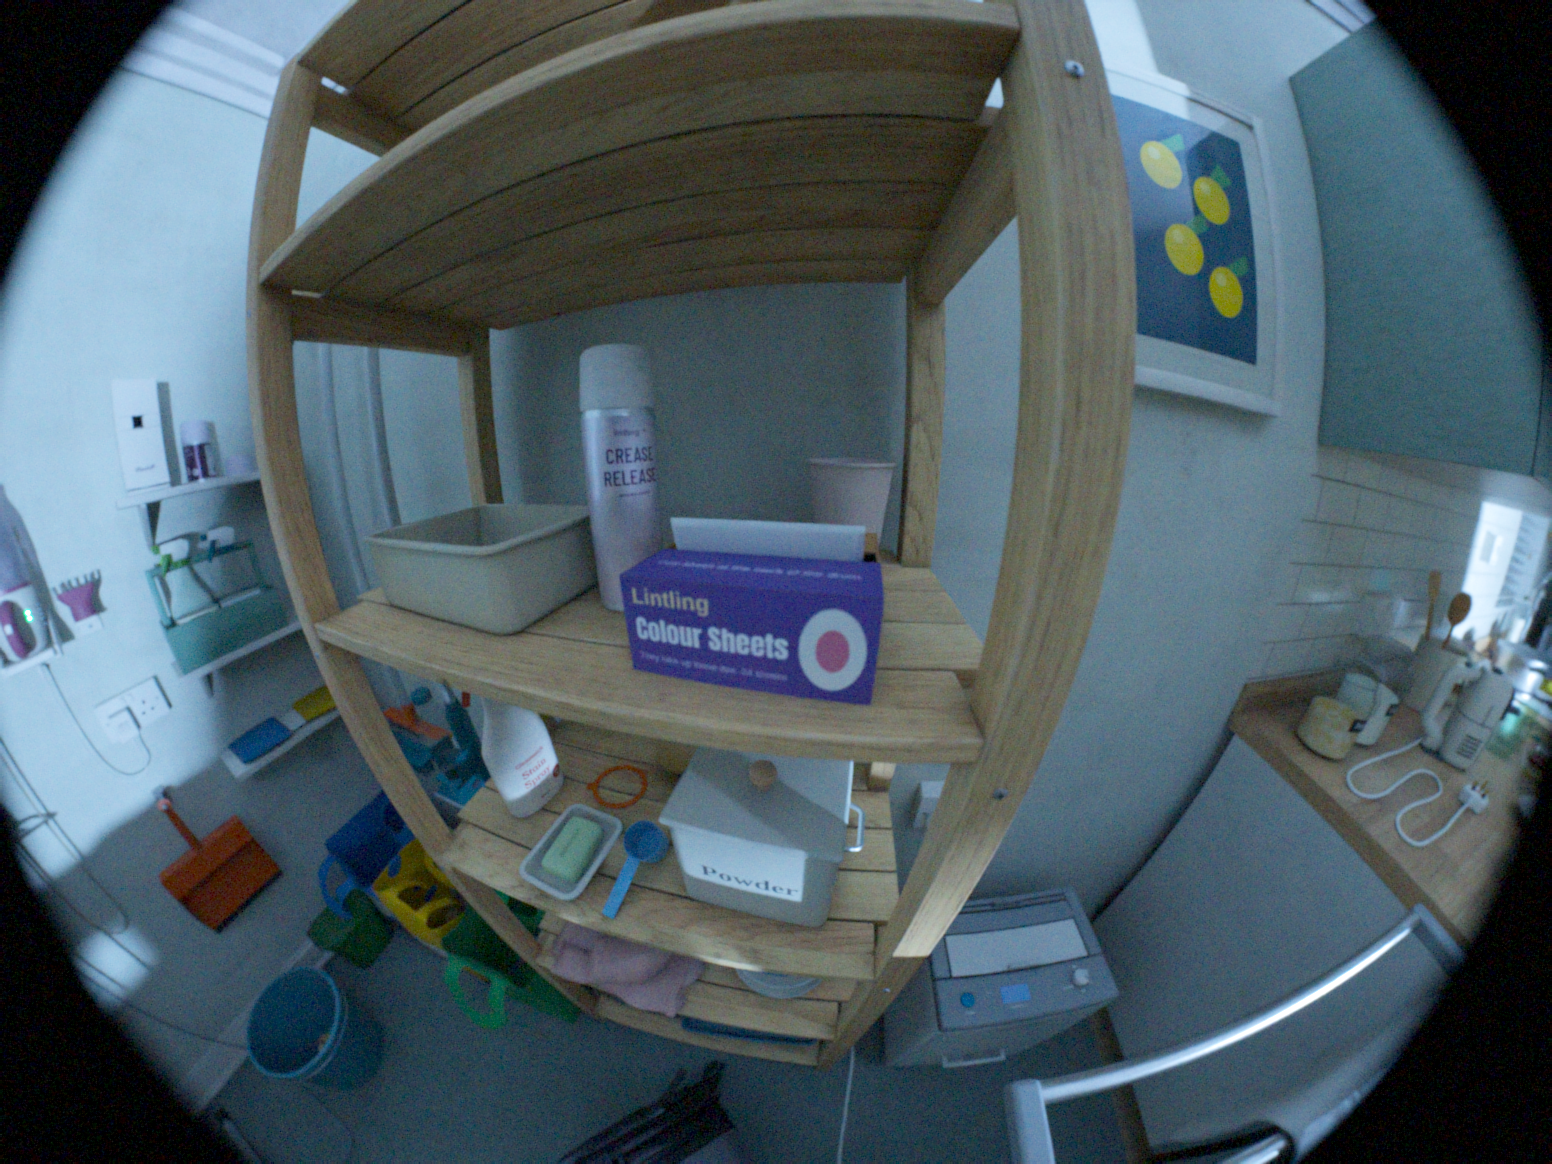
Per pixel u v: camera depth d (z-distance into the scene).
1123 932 0.512
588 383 0.244
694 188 0.199
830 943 0.291
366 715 0.279
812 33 0.085
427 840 0.321
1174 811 0.518
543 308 0.387
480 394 0.426
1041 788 0.539
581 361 0.246
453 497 0.551
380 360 0.501
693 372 0.440
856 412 0.425
